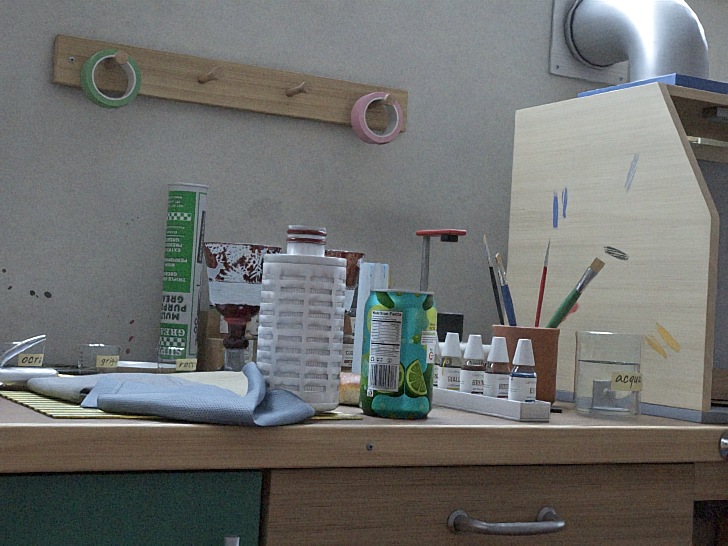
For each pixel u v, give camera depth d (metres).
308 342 0.992
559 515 1.074
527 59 1.804
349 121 1.635
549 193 1.432
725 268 1.597
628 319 1.292
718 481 1.200
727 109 1.340
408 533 0.998
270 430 0.924
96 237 1.486
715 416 1.196
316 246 1.016
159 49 1.525
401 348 1.041
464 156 1.750
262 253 1.332
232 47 1.573
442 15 1.731
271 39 1.600
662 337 1.243
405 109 1.678
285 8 1.610
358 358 1.274
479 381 1.175
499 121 1.780
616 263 1.316
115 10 1.498
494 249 1.775
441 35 1.730
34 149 1.449
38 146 1.452
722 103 1.323
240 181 1.579
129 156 1.506
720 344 1.593
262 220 1.594
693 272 1.210
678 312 1.225
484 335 1.767
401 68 1.698
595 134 1.363
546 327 1.295
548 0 1.823
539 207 1.448
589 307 1.351
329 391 1.003
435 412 1.129
